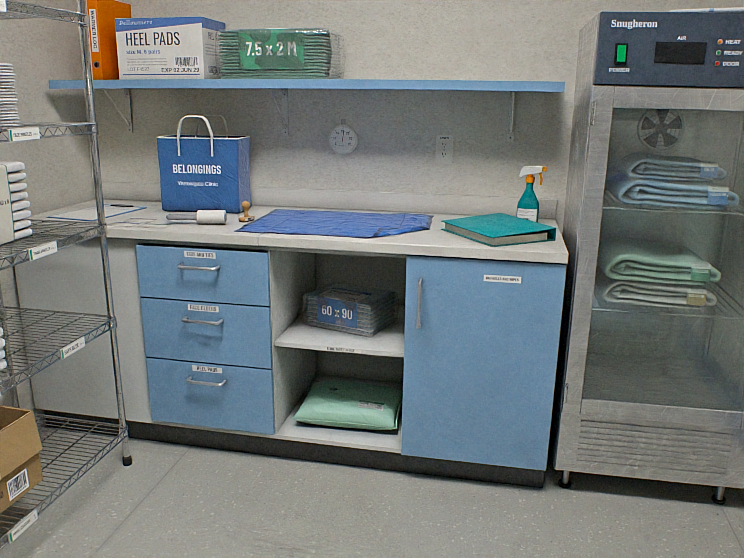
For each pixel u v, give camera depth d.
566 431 2.257
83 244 2.421
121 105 2.871
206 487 2.349
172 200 2.668
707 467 2.184
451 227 2.336
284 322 2.491
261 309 2.323
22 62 2.499
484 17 2.479
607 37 1.878
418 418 2.314
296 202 2.808
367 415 2.474
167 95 2.816
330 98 2.680
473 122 2.592
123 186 2.953
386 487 2.366
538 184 2.606
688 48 1.840
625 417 2.175
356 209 2.764
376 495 2.318
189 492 2.317
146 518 2.168
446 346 2.220
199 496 2.295
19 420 1.966
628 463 2.243
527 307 2.128
